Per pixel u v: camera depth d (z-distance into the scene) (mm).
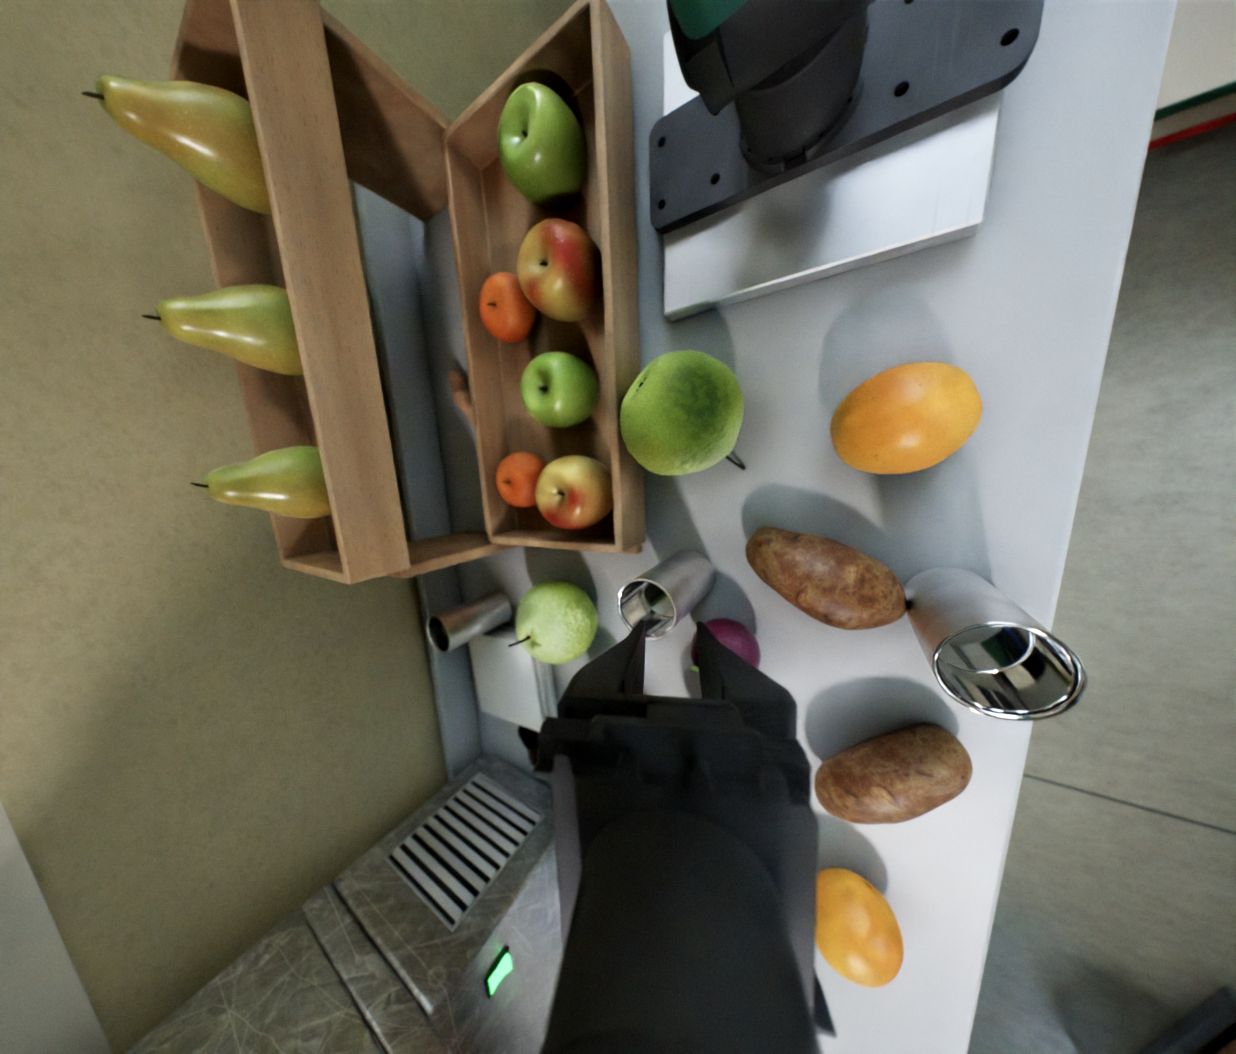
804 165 226
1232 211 615
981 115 189
